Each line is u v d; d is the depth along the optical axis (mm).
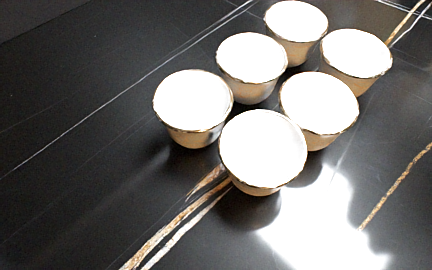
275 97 442
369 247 326
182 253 320
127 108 426
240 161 367
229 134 330
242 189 329
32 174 367
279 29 479
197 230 333
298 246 325
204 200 353
